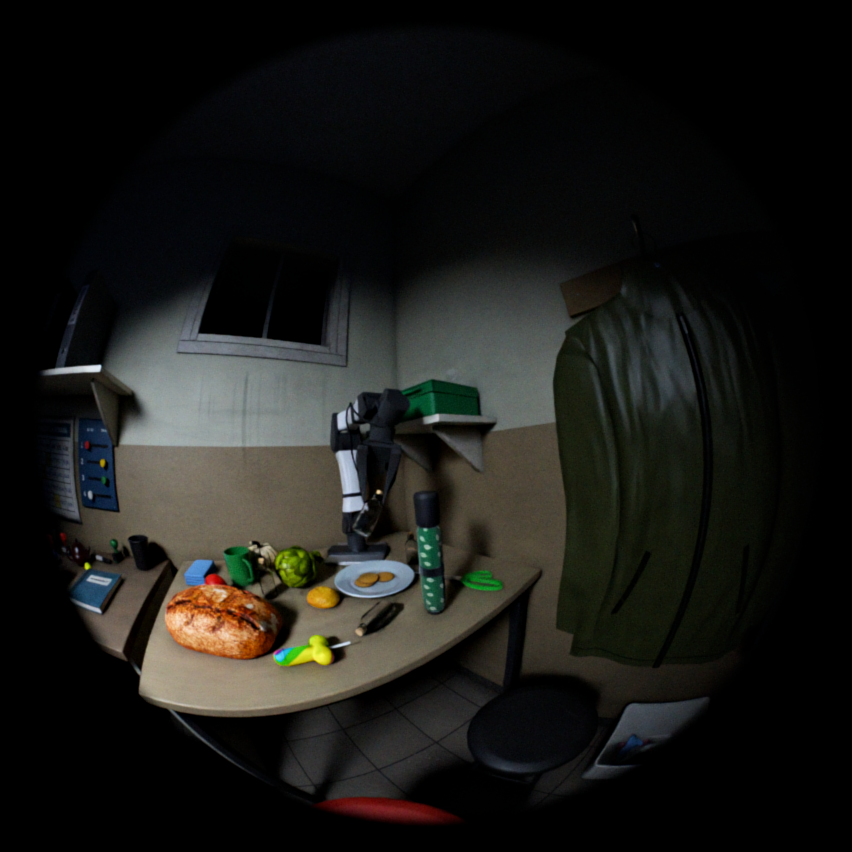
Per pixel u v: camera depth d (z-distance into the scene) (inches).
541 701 10.80
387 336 44.35
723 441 7.18
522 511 25.23
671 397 10.20
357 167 36.68
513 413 26.66
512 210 24.90
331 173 36.66
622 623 10.31
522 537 24.92
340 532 33.78
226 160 18.73
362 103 18.03
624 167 11.38
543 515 23.25
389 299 45.70
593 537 13.44
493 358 28.75
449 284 34.56
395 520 40.28
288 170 30.31
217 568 18.64
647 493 11.22
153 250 14.39
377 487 39.13
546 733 6.58
